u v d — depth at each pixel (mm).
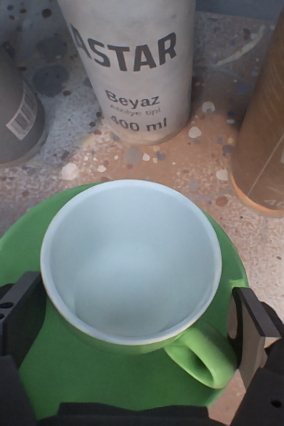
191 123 271
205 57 286
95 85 213
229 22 294
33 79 278
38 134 254
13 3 295
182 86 218
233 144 268
